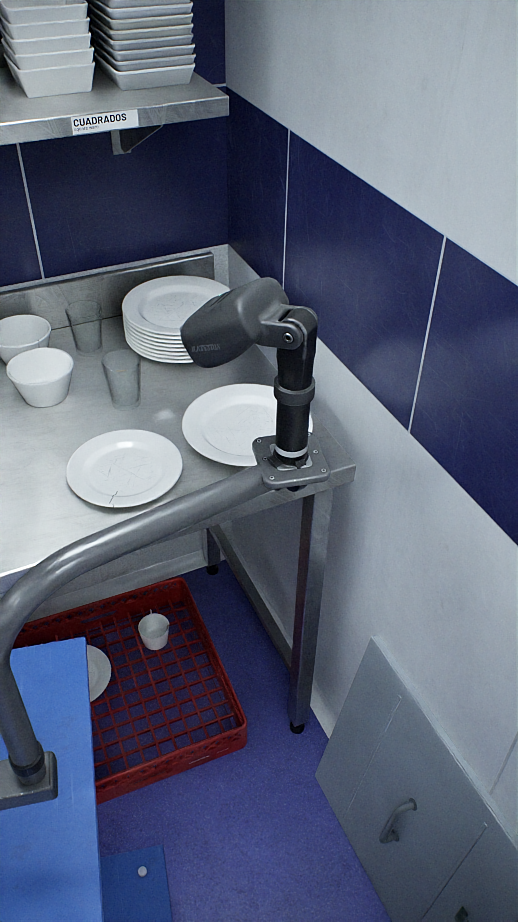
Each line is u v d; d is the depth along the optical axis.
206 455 1.259
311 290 1.365
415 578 1.299
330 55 1.103
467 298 0.966
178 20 1.147
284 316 0.595
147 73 1.174
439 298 1.020
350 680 1.716
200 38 1.392
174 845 1.675
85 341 1.560
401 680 1.423
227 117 1.498
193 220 1.609
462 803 1.304
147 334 1.443
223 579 2.247
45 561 0.579
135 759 1.824
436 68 0.903
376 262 1.140
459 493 1.104
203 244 1.654
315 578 1.485
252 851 1.668
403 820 1.476
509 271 0.882
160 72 1.182
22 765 0.690
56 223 1.488
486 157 0.866
